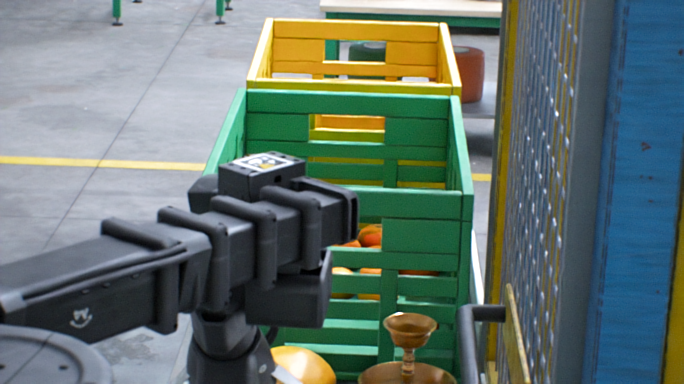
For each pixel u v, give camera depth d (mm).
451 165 2237
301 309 1022
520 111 1695
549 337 1342
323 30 2872
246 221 940
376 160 2447
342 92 2341
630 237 1062
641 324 1083
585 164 1098
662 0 1009
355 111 2342
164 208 933
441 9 5295
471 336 1574
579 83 1079
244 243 933
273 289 1020
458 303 1915
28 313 814
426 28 2867
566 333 1140
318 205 969
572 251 1119
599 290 1078
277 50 2886
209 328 1033
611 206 1056
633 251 1066
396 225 1885
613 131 1042
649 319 1081
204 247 889
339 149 2363
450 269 1900
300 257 978
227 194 1016
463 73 5526
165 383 3636
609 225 1060
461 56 5514
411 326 1810
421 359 1944
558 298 1282
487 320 1653
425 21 5335
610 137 1052
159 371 3700
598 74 1077
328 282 1058
